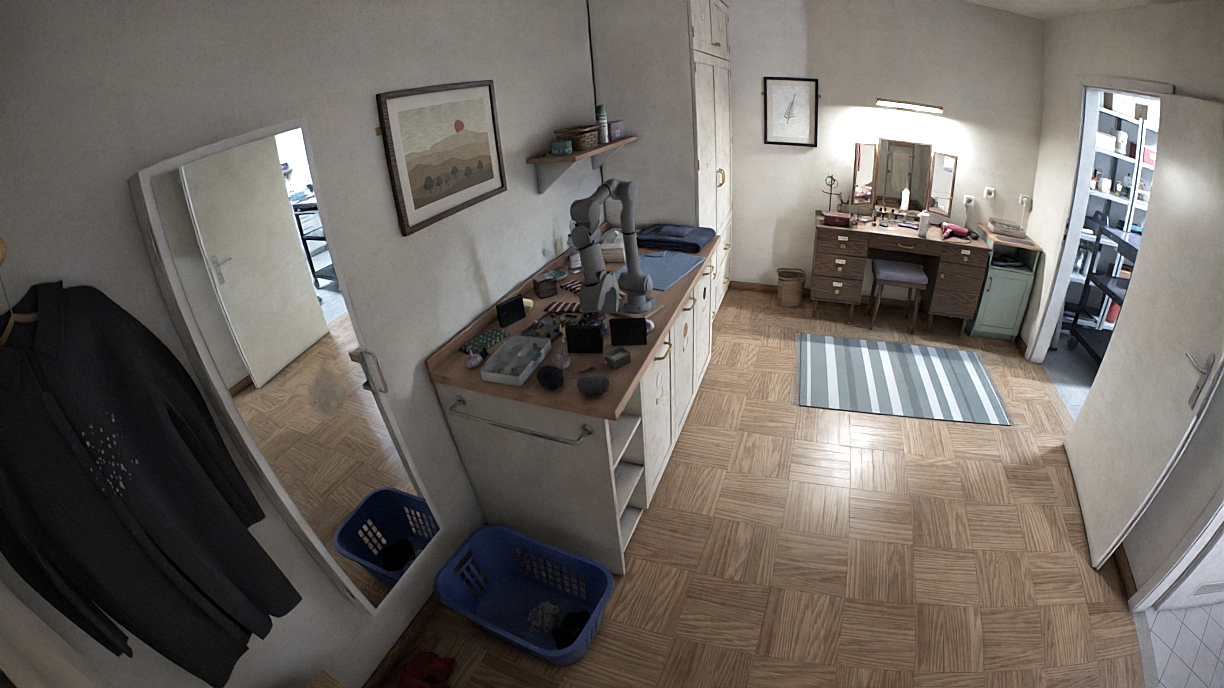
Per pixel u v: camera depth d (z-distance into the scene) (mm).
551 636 1480
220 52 649
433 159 1371
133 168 541
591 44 2246
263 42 742
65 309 418
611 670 1356
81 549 394
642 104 2299
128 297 581
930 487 1891
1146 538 1018
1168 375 1003
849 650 1298
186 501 675
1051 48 1949
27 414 329
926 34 2429
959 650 1166
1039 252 2544
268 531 928
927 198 3010
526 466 1555
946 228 2813
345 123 1042
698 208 2483
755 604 1540
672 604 1582
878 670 1200
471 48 1431
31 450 328
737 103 3222
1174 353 976
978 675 1049
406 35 1150
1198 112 673
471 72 1464
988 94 2438
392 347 1345
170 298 629
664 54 2124
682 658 1379
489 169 1649
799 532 1810
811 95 2981
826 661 1281
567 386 1374
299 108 897
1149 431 1078
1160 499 1000
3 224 276
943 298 2897
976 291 2767
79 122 392
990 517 1651
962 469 1943
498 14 1515
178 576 607
